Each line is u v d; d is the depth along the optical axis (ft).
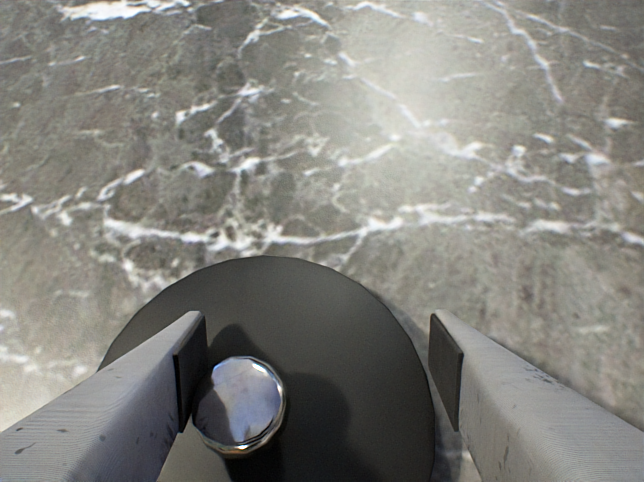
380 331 0.469
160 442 0.325
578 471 0.218
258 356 0.458
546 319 0.511
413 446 0.423
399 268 0.545
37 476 0.215
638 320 0.505
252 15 0.742
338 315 0.476
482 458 0.314
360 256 0.555
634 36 0.679
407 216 0.574
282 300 0.485
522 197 0.577
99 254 0.575
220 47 0.715
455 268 0.542
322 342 0.463
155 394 0.317
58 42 0.740
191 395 0.392
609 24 0.692
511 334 0.506
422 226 0.567
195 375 0.405
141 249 0.574
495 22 0.706
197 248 0.571
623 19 0.695
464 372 0.351
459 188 0.587
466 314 0.518
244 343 0.465
